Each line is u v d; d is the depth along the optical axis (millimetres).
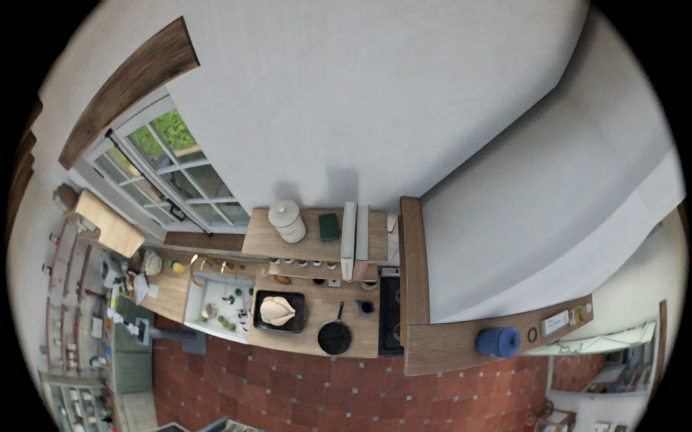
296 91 344
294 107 383
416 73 288
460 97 315
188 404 1556
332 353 1206
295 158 540
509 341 359
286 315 1248
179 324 2030
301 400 1762
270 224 748
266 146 493
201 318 1449
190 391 1652
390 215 807
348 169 578
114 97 176
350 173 594
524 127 294
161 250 1472
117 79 137
